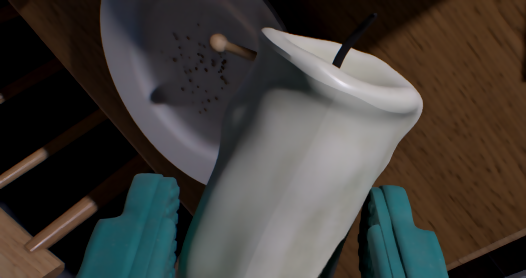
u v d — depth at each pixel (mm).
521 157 370
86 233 1062
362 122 147
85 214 692
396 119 152
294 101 144
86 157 1117
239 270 160
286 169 149
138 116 502
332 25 388
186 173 507
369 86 143
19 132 1060
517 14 328
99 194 701
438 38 357
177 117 494
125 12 451
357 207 166
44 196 1043
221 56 438
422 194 421
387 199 169
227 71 443
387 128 153
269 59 146
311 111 144
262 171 151
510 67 345
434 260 148
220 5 414
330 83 138
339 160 148
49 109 1110
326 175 148
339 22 384
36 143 1070
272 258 157
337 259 174
